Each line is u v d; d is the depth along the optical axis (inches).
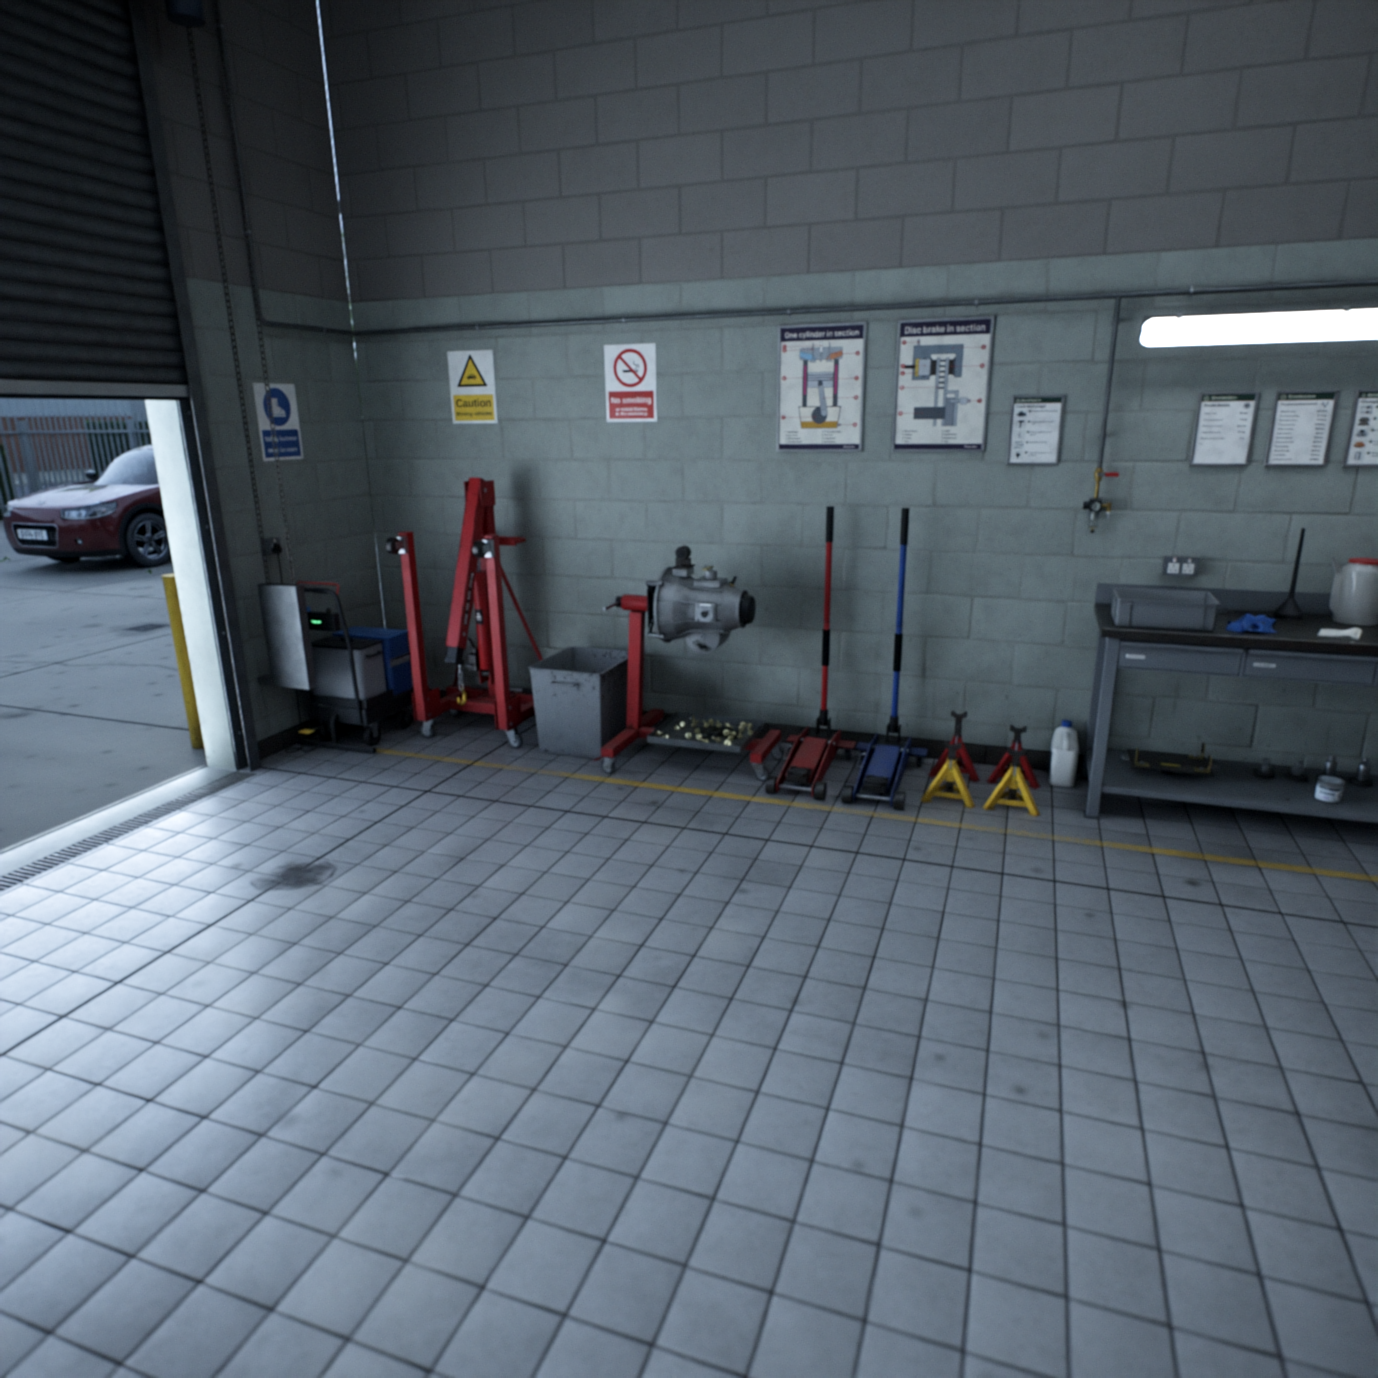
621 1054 108.06
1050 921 135.12
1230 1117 97.28
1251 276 157.61
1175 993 118.10
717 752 204.64
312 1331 75.63
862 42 167.63
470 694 226.62
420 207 204.98
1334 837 160.47
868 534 191.24
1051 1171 90.65
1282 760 176.42
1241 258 157.40
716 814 172.79
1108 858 153.94
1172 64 153.43
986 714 193.10
